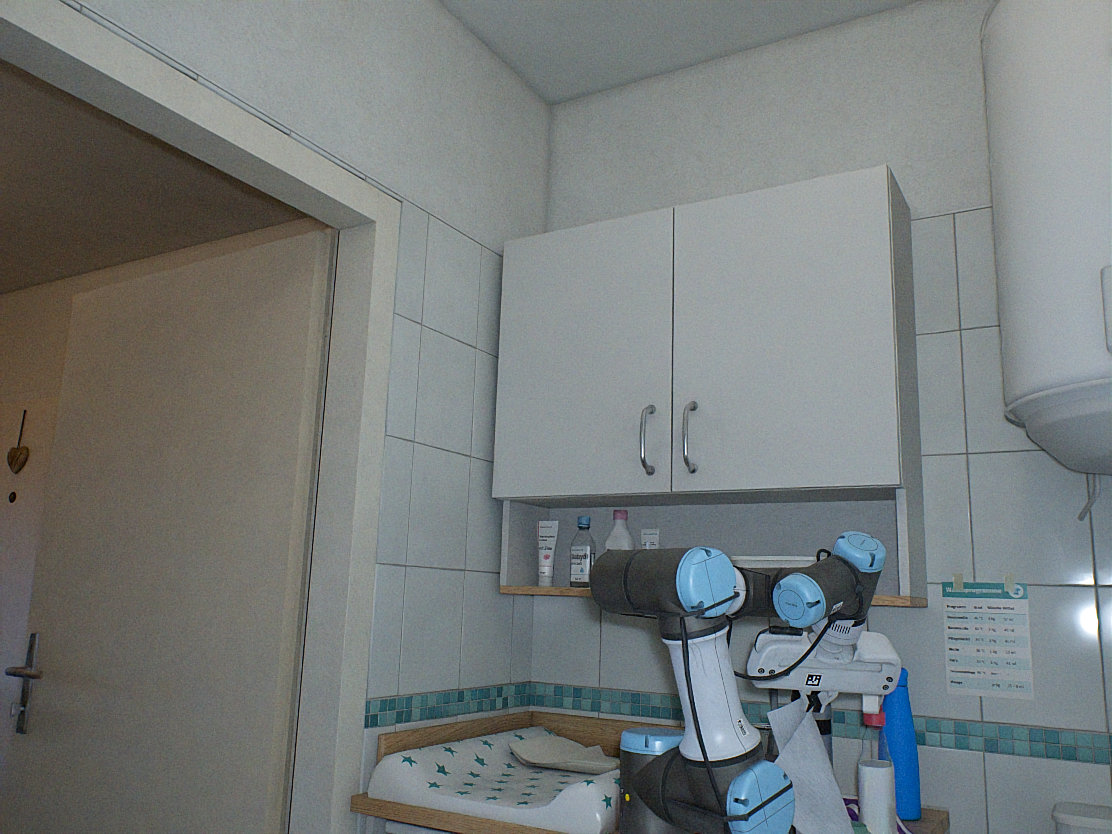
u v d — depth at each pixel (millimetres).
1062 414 1389
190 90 1477
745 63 2229
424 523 1905
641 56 2275
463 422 2049
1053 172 1413
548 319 2083
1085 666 1638
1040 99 1449
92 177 3058
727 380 1832
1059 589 1681
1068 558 1682
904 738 1640
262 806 1714
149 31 1424
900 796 1619
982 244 1862
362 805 1642
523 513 2152
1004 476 1762
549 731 2080
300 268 1940
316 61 1738
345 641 1689
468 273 2106
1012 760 1668
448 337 2023
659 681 2041
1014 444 1763
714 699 980
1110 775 1591
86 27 1327
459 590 1992
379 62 1898
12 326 4231
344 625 1694
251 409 1942
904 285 1814
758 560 1805
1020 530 1731
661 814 1046
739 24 2136
